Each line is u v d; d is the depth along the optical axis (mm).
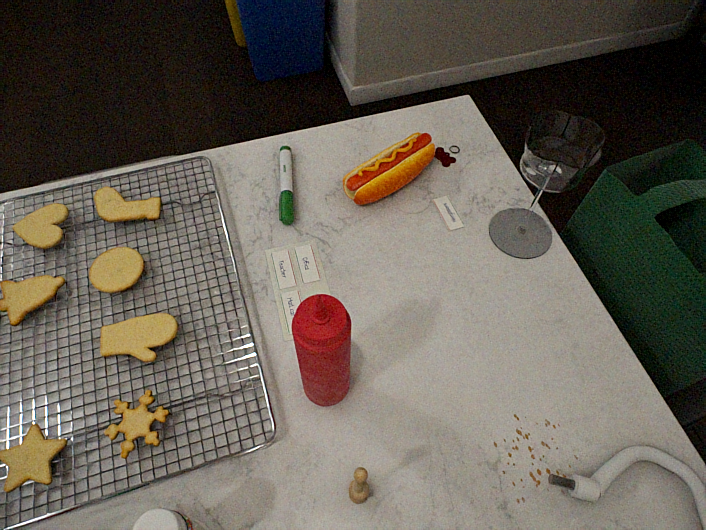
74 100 2186
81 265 673
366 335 622
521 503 524
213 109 2162
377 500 525
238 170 762
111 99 2191
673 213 851
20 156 2013
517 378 595
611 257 786
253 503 523
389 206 728
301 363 491
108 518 515
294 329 453
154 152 2029
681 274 685
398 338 620
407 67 2115
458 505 523
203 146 2048
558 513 519
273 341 617
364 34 1929
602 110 2173
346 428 563
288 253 683
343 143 793
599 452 551
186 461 544
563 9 2113
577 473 540
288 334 620
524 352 612
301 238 698
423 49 2066
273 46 2119
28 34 2428
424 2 1895
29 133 2080
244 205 727
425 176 758
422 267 674
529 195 740
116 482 533
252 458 546
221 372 596
